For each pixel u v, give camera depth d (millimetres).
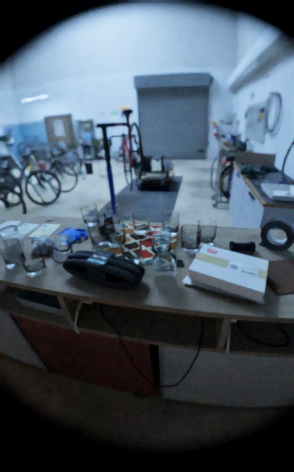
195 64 6459
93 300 613
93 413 1045
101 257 637
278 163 2885
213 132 7379
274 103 3013
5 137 7590
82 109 7792
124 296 608
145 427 988
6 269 715
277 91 2860
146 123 7656
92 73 7072
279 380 818
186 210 3622
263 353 613
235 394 939
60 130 5518
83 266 633
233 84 5744
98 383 1068
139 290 629
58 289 634
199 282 639
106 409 1071
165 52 6408
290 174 2479
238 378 847
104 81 7165
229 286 580
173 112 7321
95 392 1158
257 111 3903
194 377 896
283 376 796
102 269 606
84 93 7475
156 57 6530
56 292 629
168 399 1082
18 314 759
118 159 8387
